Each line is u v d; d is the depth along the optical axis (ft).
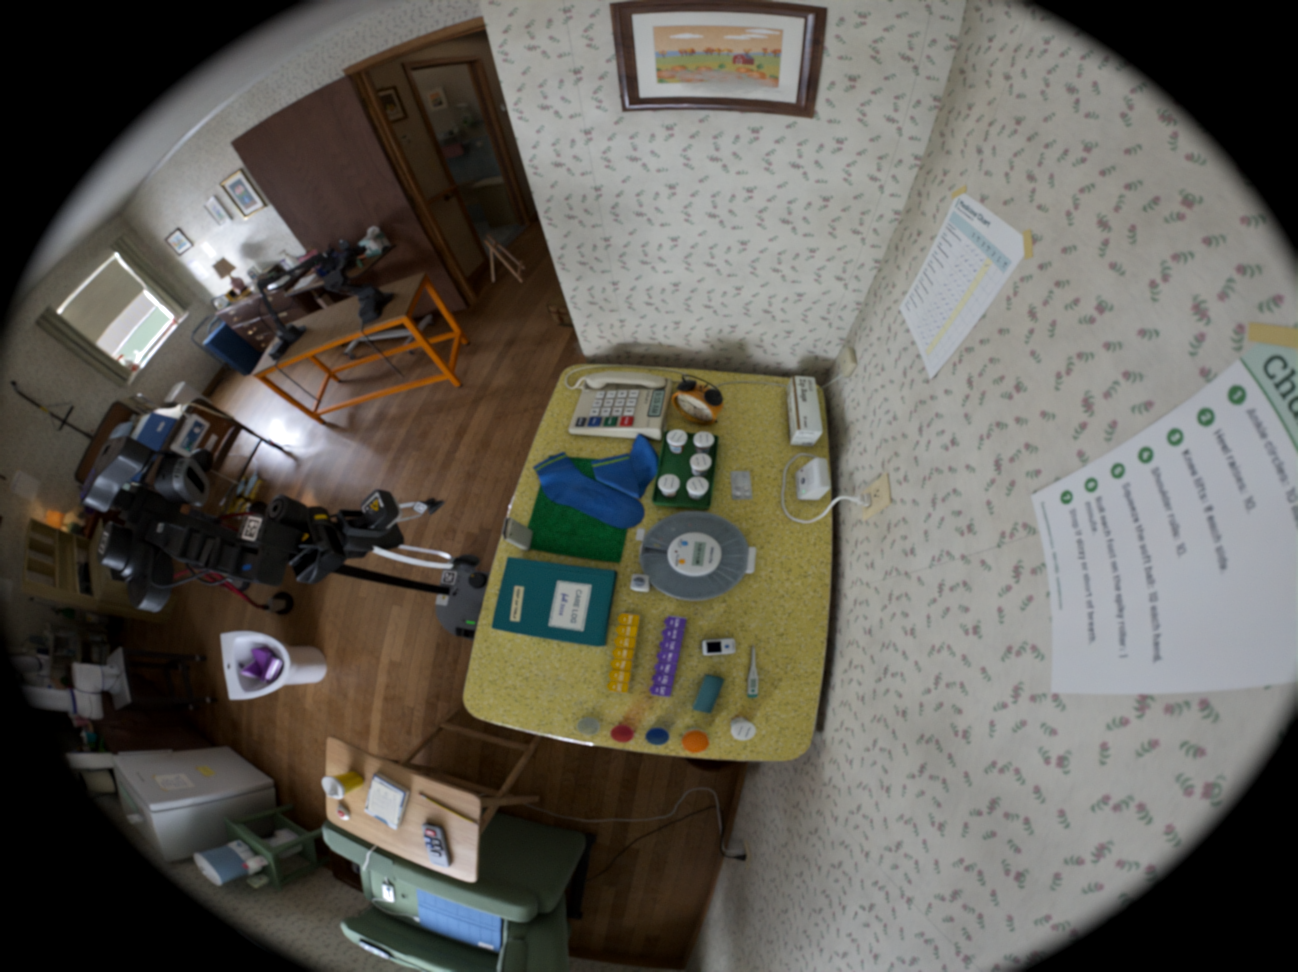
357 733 3.830
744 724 1.932
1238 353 0.215
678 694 2.226
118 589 3.105
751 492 2.859
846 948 0.513
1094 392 0.673
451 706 4.148
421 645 4.546
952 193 1.125
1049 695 0.640
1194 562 0.344
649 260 2.438
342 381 7.098
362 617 4.714
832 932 0.679
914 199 1.484
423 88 4.942
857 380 2.653
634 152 1.572
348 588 4.926
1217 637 0.234
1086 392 0.704
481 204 9.206
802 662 2.282
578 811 3.461
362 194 4.263
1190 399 0.367
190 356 6.695
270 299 5.508
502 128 6.562
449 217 6.656
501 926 1.508
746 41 0.768
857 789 1.363
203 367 7.336
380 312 4.755
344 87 1.972
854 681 1.905
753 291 2.616
